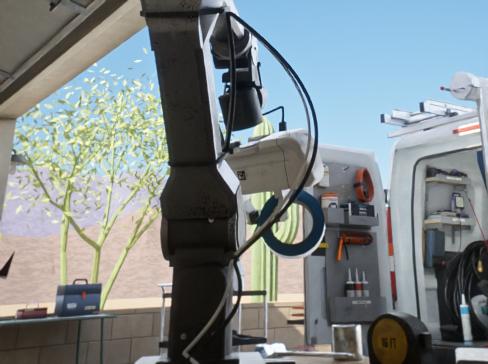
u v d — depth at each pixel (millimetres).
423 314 4421
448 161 4893
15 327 5881
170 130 674
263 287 10087
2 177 4979
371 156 4669
